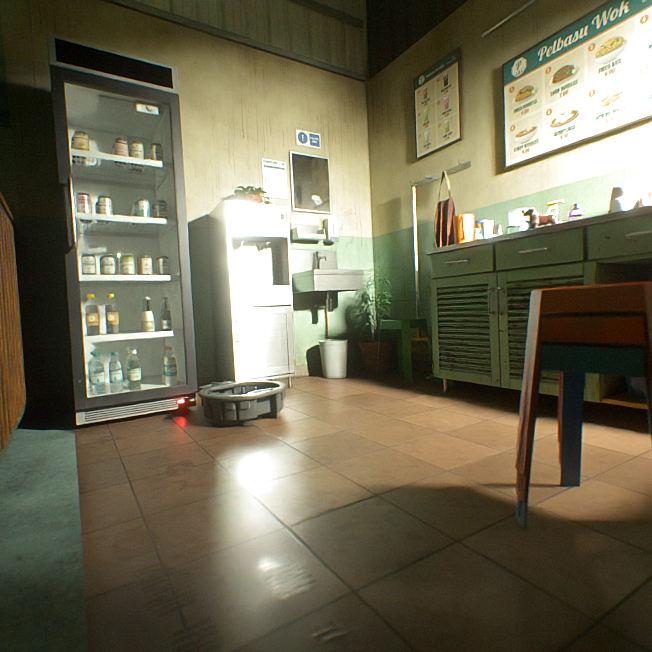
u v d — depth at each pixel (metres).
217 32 3.110
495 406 2.218
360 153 3.801
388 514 1.126
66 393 2.620
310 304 3.534
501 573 0.866
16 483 1.481
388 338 3.765
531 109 2.506
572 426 1.218
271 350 2.915
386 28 3.616
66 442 1.943
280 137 3.381
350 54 3.786
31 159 2.524
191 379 2.390
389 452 1.597
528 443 1.015
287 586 0.855
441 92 3.072
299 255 3.461
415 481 1.327
